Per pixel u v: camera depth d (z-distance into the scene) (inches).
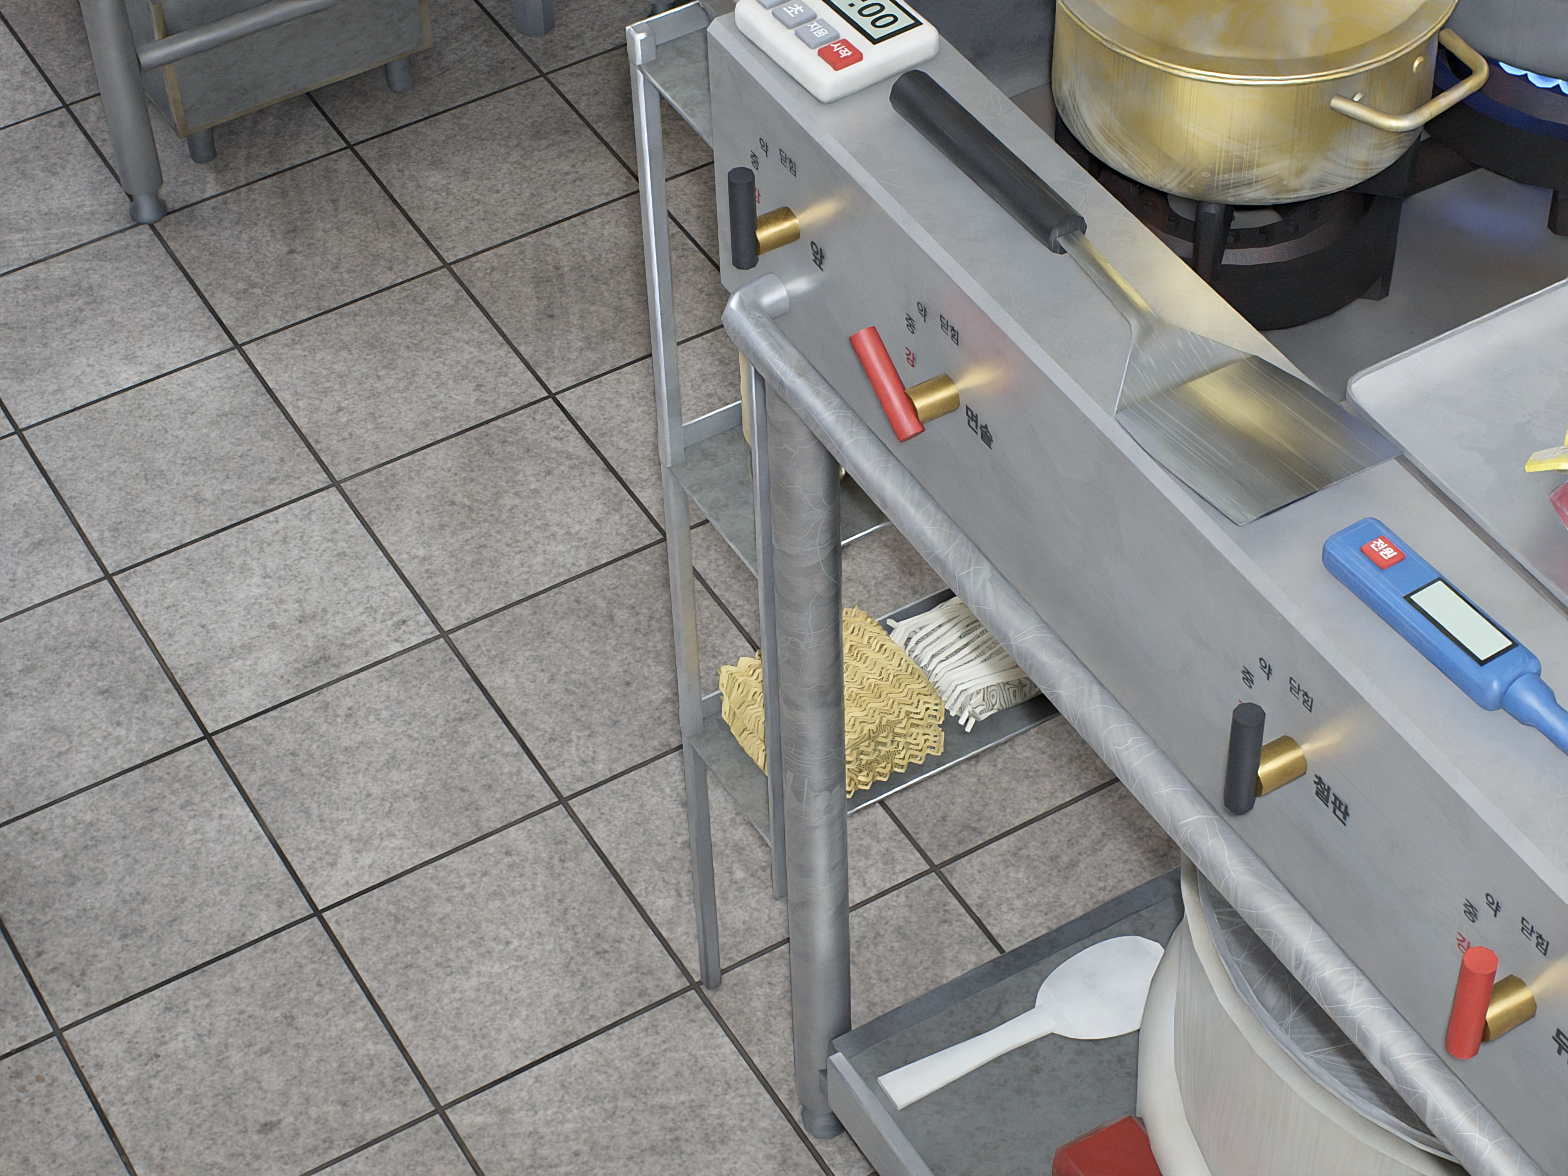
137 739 94.36
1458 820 45.90
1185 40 52.88
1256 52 52.61
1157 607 51.84
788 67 57.37
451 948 88.57
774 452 65.98
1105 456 51.36
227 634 97.27
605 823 91.58
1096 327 52.60
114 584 98.91
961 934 88.40
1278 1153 65.60
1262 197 54.40
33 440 103.63
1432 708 46.52
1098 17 53.51
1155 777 51.75
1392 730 46.57
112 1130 84.62
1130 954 80.59
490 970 87.99
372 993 87.55
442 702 95.05
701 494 72.18
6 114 115.91
